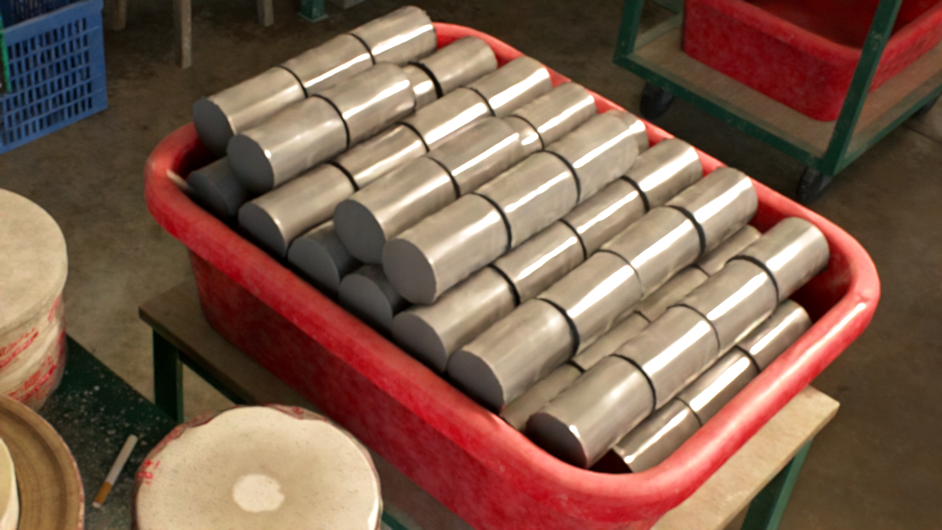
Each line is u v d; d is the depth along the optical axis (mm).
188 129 1441
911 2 3248
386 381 1221
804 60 2838
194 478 1094
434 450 1297
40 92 2826
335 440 1139
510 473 1158
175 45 3117
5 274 1247
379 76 1426
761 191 1470
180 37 3096
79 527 949
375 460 1392
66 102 2898
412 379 1204
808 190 2938
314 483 1103
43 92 2997
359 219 1250
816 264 1399
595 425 1168
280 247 1311
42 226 1301
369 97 1406
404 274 1229
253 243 1341
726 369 1312
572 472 1141
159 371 1579
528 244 1305
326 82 1473
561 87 1520
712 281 1327
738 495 1412
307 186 1335
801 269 1377
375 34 1530
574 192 1325
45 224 1304
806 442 1498
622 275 1292
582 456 1162
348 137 1392
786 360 1274
